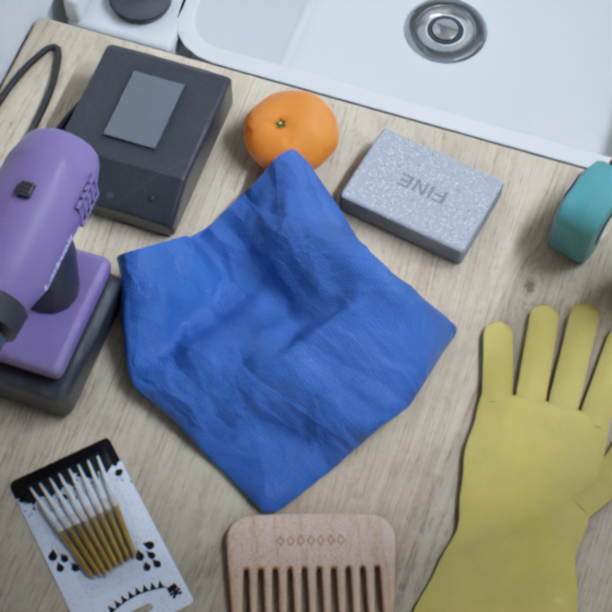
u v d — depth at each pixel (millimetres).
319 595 1194
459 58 1842
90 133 1334
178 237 1296
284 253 1283
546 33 1863
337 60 1844
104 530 1217
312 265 1262
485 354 1279
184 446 1249
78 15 1479
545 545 1204
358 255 1245
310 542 1205
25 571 1202
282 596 1186
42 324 1228
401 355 1236
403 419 1260
